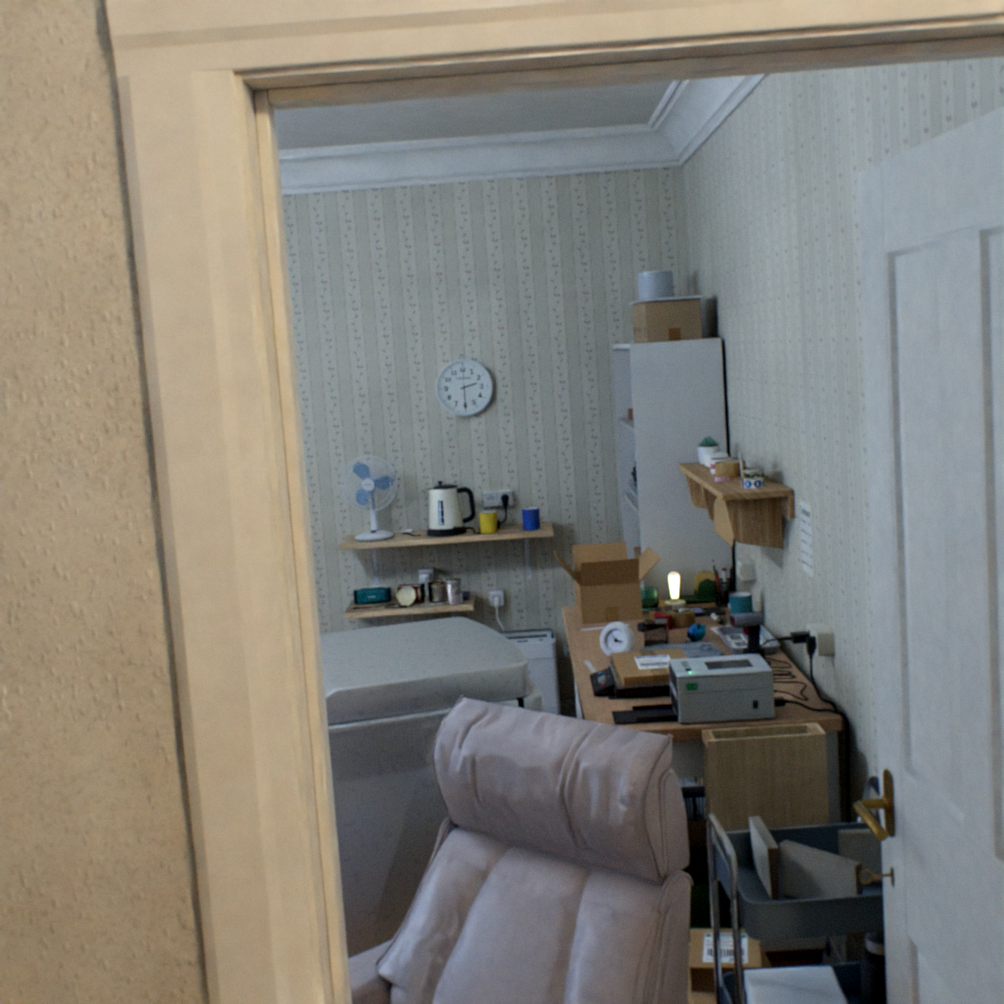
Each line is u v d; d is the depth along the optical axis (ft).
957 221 5.347
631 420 19.062
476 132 18.444
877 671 6.886
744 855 8.927
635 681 12.114
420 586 19.441
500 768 8.179
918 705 6.314
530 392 19.728
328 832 3.945
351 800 11.101
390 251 19.501
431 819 11.318
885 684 6.763
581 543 19.993
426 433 19.818
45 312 3.628
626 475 19.671
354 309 19.608
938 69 7.965
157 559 3.708
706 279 17.793
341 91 3.686
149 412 3.658
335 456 19.874
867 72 9.480
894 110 8.899
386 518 19.979
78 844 3.810
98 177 3.583
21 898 3.832
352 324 19.635
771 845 8.350
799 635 11.966
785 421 13.197
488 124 17.861
